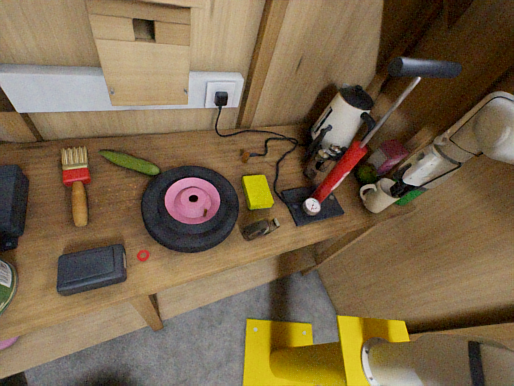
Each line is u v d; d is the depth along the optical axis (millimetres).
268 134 897
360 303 1297
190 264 566
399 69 372
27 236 511
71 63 559
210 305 1340
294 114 983
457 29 736
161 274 538
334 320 1470
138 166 637
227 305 1362
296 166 841
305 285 1545
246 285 1235
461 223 809
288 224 698
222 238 591
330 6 669
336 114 796
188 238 553
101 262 476
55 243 518
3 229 470
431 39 802
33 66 529
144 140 733
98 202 591
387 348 582
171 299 1113
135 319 1036
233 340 1275
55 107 588
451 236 843
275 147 867
